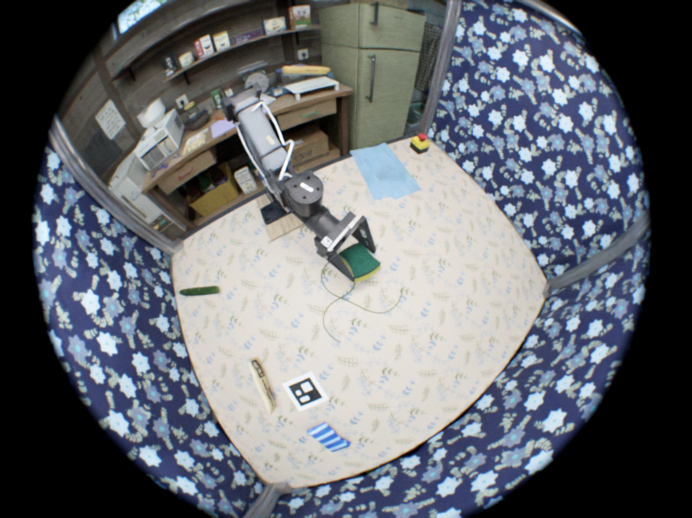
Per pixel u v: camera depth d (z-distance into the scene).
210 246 0.565
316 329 0.448
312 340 0.434
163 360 0.266
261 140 0.333
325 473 0.216
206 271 0.521
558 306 0.319
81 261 0.111
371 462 0.239
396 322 0.451
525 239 0.539
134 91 0.446
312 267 0.531
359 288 0.500
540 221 0.446
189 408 0.231
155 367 0.225
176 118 0.775
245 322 0.451
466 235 0.568
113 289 0.205
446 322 0.440
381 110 1.229
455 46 0.388
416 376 0.375
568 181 0.278
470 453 0.130
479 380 0.337
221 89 0.947
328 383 0.378
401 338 0.430
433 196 0.648
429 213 0.612
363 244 0.443
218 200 1.292
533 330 0.358
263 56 0.913
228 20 0.517
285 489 0.144
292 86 0.939
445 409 0.311
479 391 0.318
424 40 0.937
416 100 2.054
